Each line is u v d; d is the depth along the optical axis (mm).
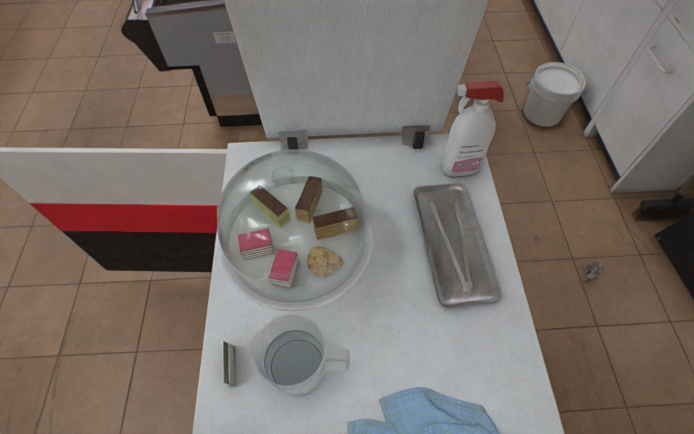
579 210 2045
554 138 2288
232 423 740
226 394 765
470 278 857
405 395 762
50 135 2314
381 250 918
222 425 738
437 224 948
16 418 1569
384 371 786
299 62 838
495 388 769
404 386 771
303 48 805
